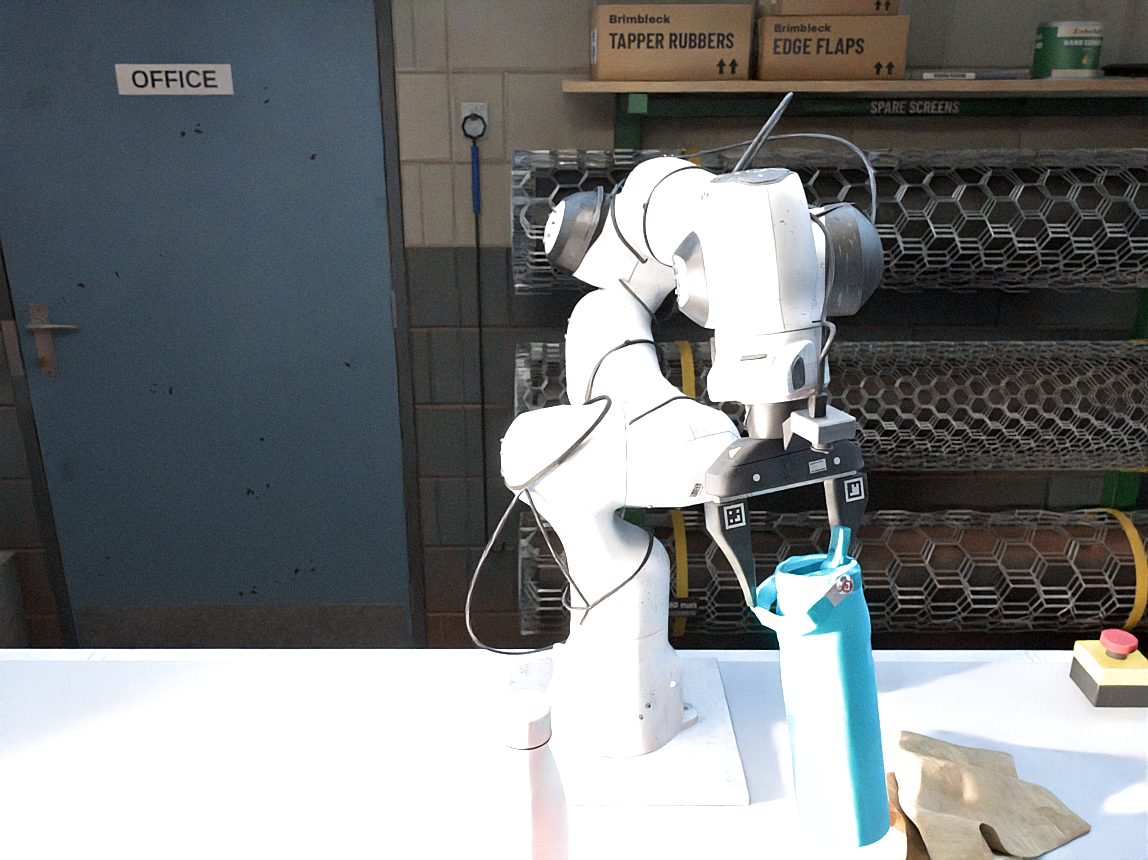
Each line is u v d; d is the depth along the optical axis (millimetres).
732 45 1982
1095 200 2044
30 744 1171
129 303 2466
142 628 2769
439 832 1034
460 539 2685
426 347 2507
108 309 2471
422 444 2594
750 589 828
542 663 1304
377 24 2253
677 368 2169
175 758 1146
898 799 1032
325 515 2659
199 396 2547
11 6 2240
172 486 2629
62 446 2590
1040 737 1179
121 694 1264
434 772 1122
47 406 2553
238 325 2486
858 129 2340
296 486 2631
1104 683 1221
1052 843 1012
